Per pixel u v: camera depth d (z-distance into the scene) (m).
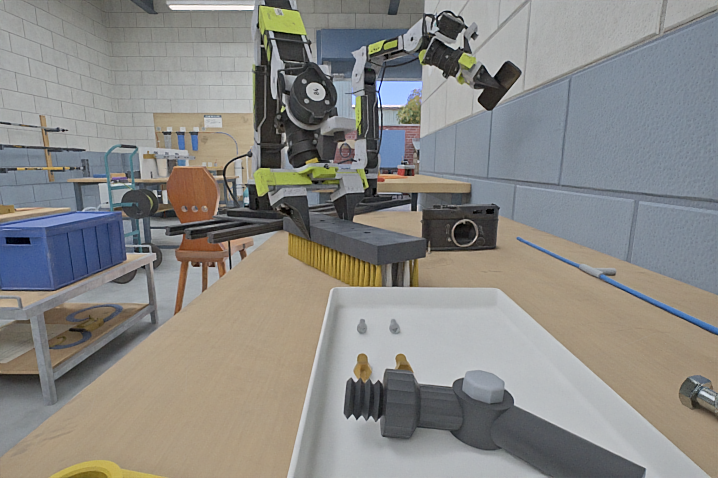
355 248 0.435
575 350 0.305
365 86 1.184
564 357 0.254
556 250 0.661
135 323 2.268
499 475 0.177
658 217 0.527
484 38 1.271
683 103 0.487
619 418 0.200
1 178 4.404
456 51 0.934
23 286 1.574
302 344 0.313
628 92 0.586
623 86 0.597
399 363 0.254
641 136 0.559
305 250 0.562
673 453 0.166
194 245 2.203
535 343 0.296
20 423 1.394
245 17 6.187
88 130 5.812
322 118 0.501
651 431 0.178
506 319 0.352
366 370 0.253
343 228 0.504
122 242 2.018
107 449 0.197
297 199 0.519
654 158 0.534
